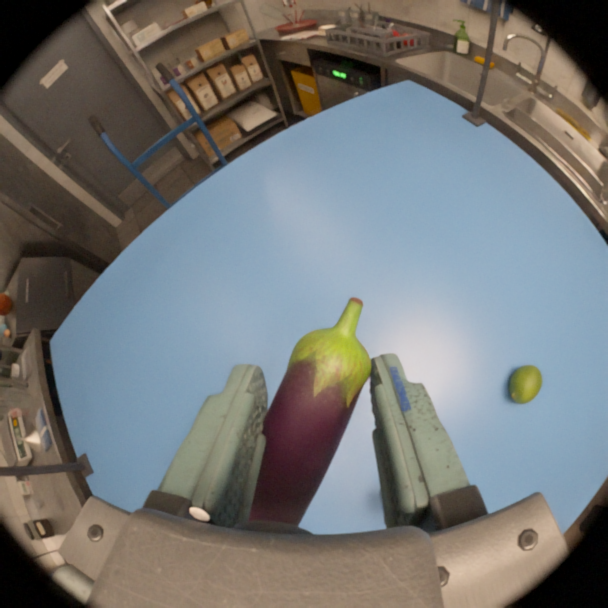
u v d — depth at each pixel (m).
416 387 0.078
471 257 0.424
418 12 0.670
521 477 0.278
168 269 0.560
